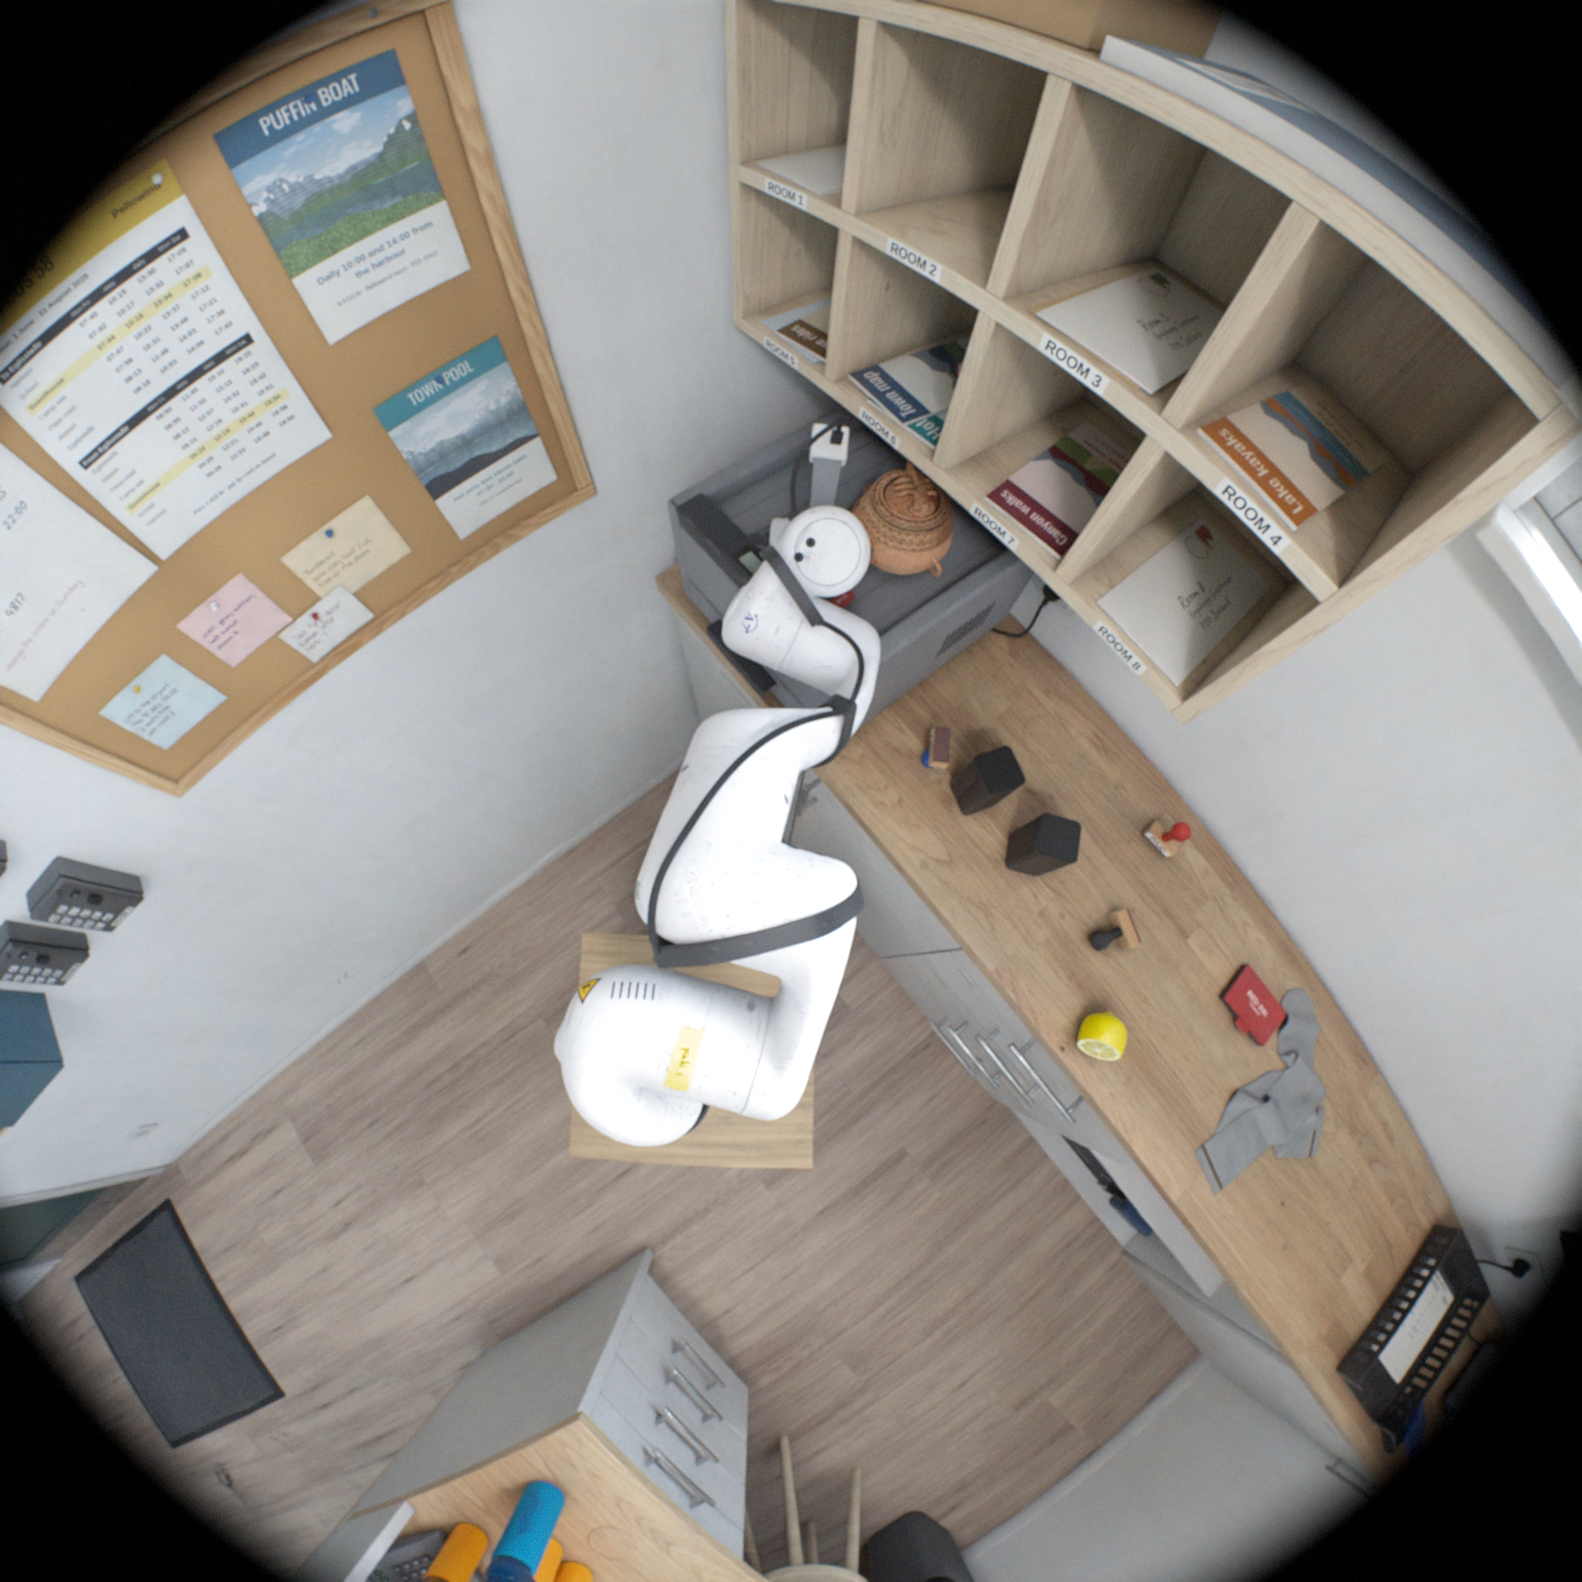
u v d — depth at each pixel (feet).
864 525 2.226
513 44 0.871
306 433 1.444
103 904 1.941
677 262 1.801
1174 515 1.803
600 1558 2.046
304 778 2.630
